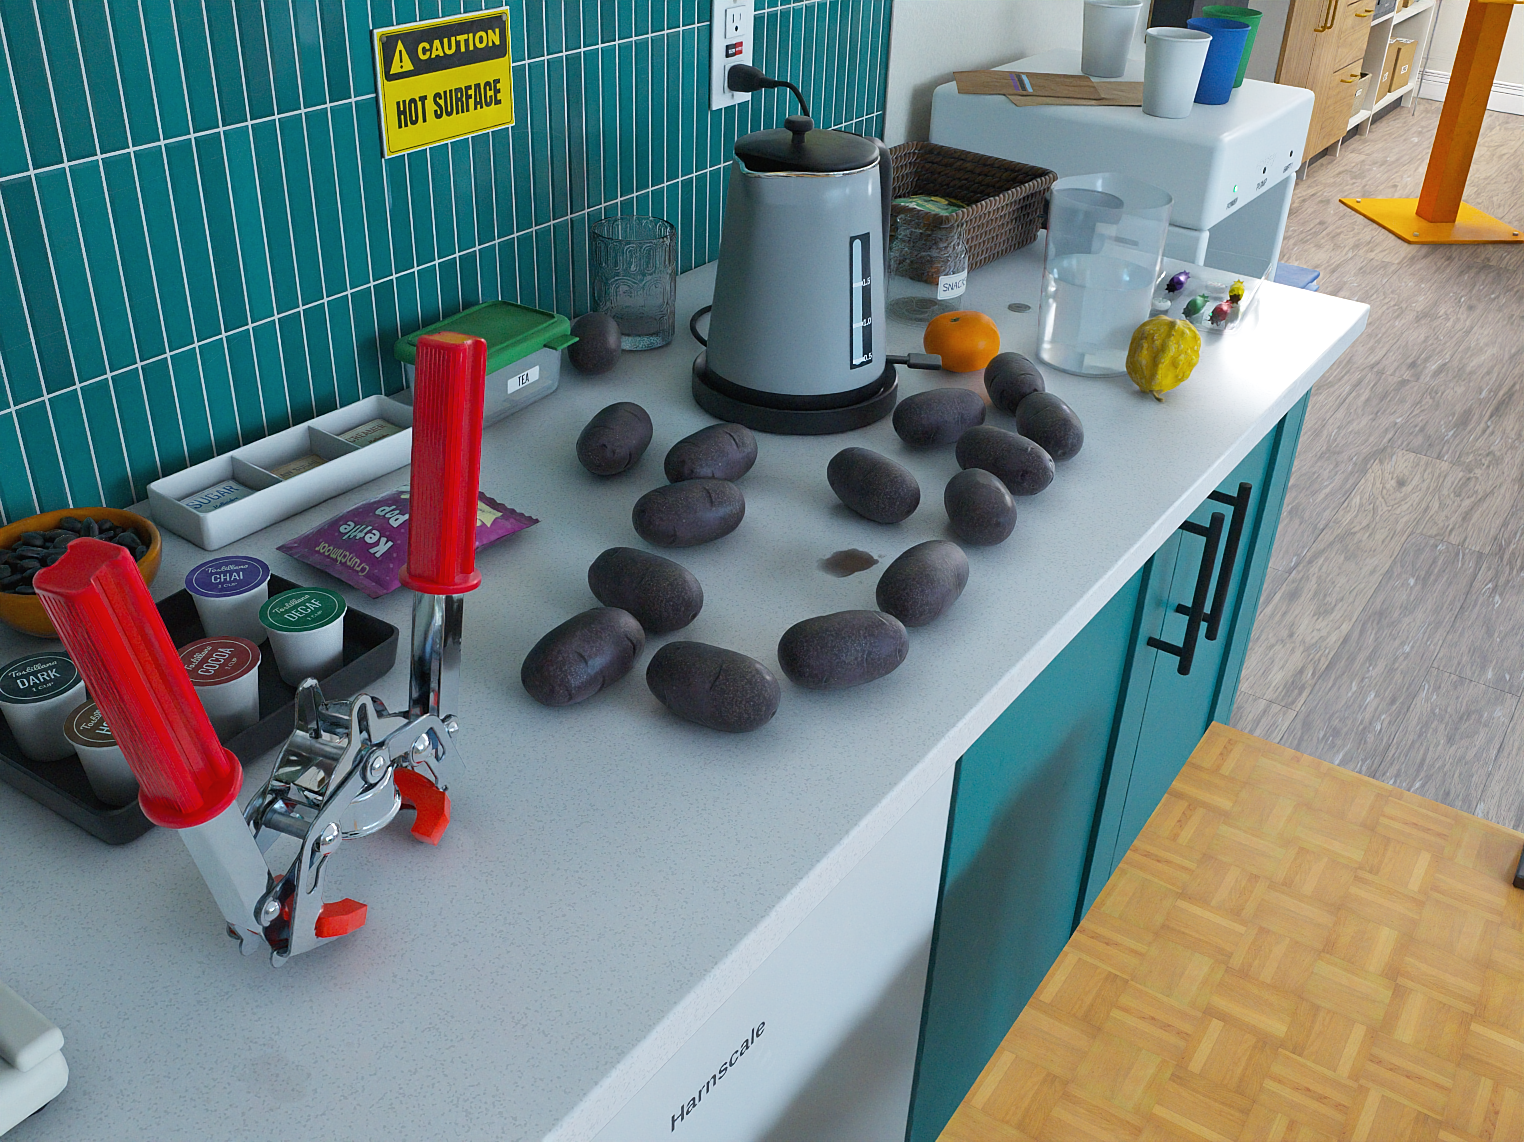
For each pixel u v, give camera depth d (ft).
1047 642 3.119
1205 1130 2.779
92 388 3.279
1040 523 3.545
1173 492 3.718
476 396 2.315
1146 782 5.064
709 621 3.107
